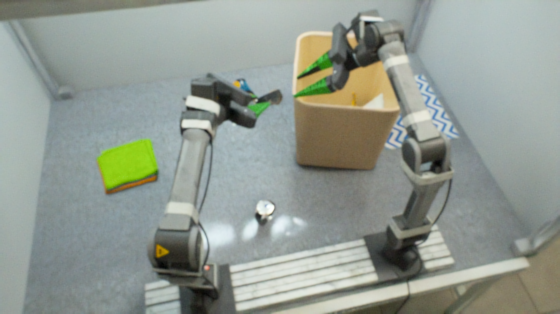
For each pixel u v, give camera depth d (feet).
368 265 3.841
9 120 3.975
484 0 4.301
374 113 3.742
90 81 5.128
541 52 3.695
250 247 4.051
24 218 3.945
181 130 2.921
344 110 3.738
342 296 3.800
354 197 4.417
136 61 5.048
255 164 4.628
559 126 3.635
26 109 4.379
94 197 4.323
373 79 4.685
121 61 5.000
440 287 3.939
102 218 4.186
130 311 3.668
